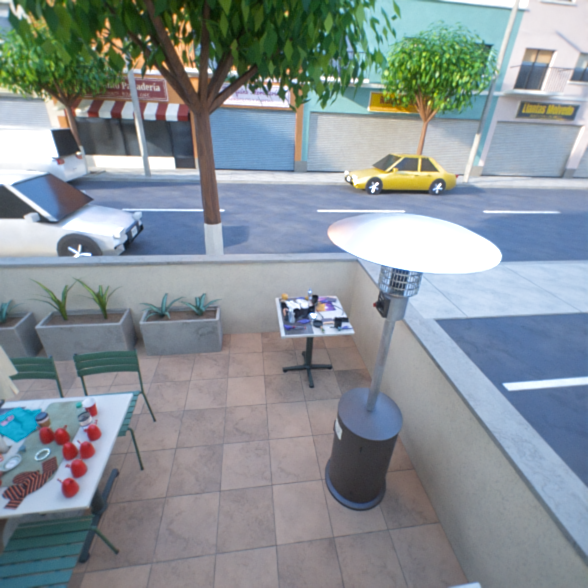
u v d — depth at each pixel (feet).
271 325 13.639
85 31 9.677
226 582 6.382
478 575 6.244
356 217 5.486
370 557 6.844
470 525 6.434
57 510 5.202
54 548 5.546
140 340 12.931
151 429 9.358
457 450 6.776
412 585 6.461
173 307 12.404
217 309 12.407
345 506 7.686
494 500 5.761
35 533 5.728
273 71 12.707
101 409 6.936
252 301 12.930
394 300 5.446
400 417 6.974
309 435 9.403
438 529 7.369
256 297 12.864
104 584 6.279
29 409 6.714
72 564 5.363
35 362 7.952
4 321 11.292
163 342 11.915
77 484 5.431
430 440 7.811
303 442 9.189
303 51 11.625
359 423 6.742
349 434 6.742
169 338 11.865
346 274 12.909
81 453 5.864
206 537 7.042
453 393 6.852
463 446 6.576
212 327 11.885
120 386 10.753
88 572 6.434
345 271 12.834
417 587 6.436
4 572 5.236
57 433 6.049
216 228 15.369
